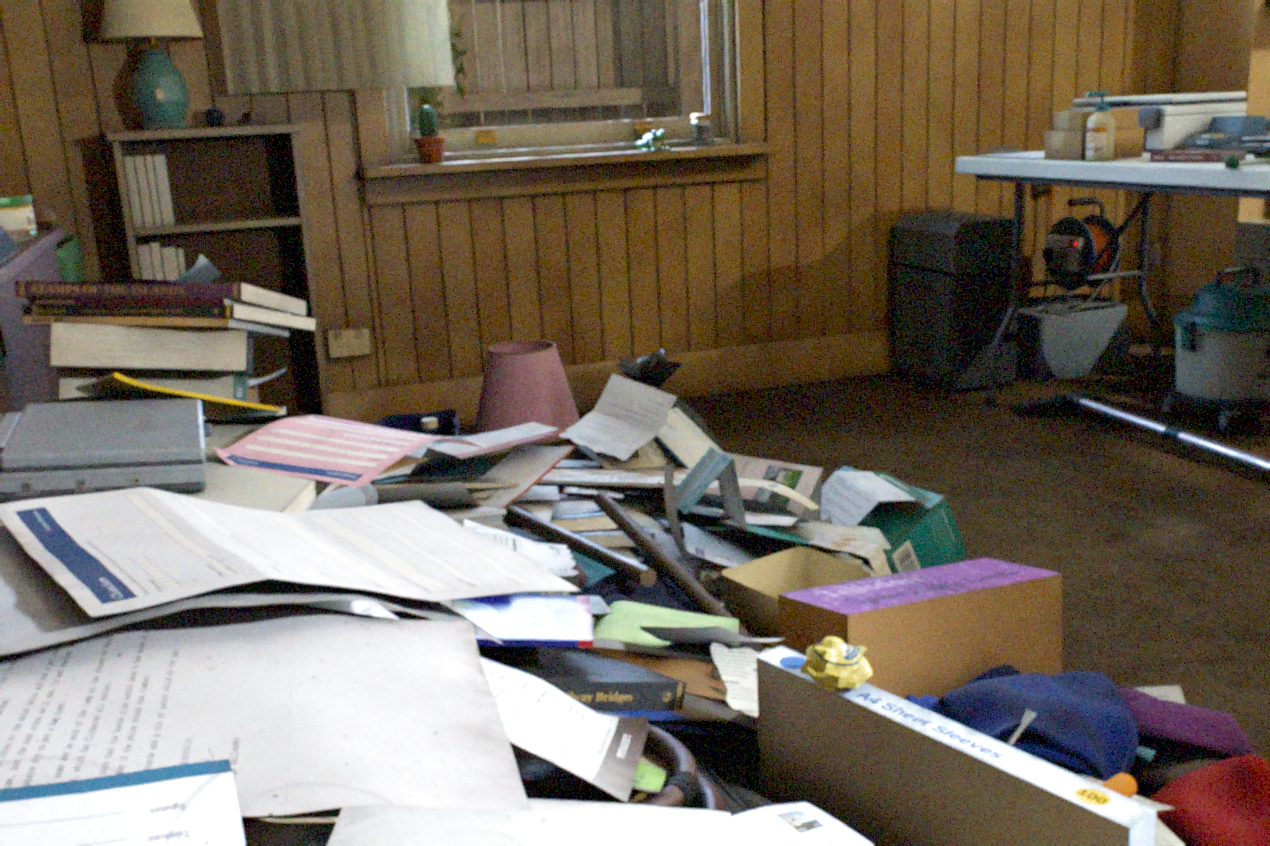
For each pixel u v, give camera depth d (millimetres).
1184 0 4316
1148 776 1133
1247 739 1182
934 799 859
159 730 543
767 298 4067
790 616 1329
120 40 3224
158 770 478
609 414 2425
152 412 1009
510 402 2702
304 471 985
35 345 2034
